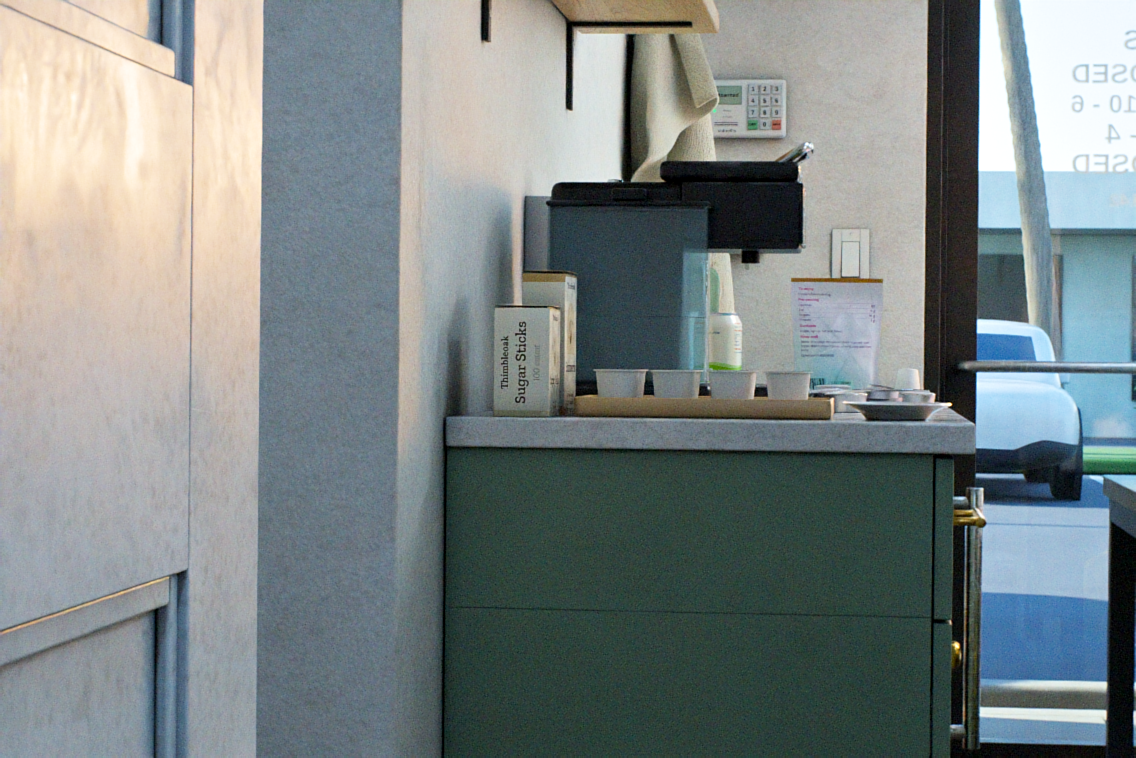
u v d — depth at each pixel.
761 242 2.879
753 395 2.647
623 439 2.489
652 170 4.296
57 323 0.776
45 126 0.761
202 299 0.955
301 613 2.284
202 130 0.952
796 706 2.480
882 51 4.796
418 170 2.358
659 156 4.250
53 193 0.770
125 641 0.891
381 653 2.275
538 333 2.519
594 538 2.503
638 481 2.497
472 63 2.668
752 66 4.825
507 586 2.514
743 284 4.830
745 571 2.485
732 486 2.486
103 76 0.822
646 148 4.315
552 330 2.540
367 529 2.276
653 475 2.496
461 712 2.520
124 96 0.847
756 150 4.826
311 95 2.279
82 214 0.801
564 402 2.622
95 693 0.855
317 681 2.282
